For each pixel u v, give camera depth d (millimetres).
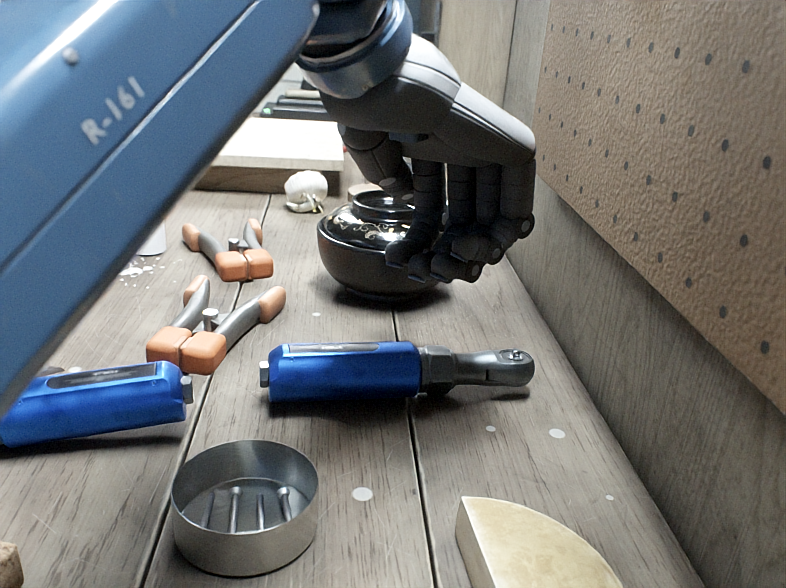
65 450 467
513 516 395
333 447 489
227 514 418
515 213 466
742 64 340
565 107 602
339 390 520
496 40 990
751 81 332
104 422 459
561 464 490
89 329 625
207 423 505
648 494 467
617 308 542
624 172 475
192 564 384
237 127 260
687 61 394
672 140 408
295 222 939
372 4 325
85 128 205
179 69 231
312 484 424
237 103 256
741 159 338
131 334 622
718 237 356
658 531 434
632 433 509
